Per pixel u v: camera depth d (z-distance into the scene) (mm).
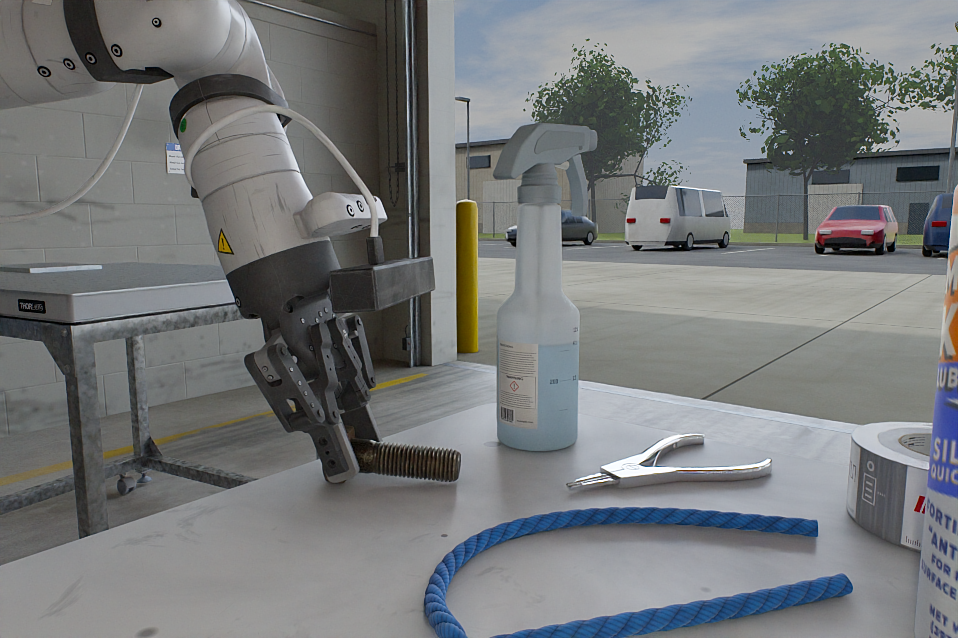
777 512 434
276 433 3032
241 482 2173
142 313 1434
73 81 459
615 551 383
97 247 3215
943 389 277
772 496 460
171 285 1491
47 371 3091
